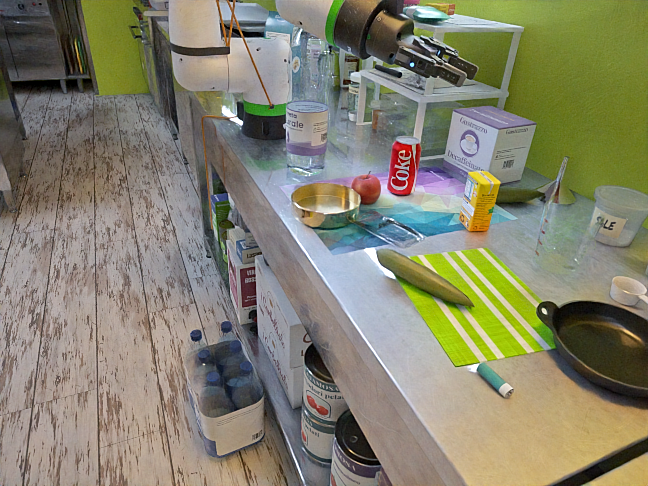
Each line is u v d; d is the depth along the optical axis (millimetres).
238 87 1207
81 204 2618
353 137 1339
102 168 3058
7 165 2383
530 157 1197
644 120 918
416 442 558
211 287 2028
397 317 668
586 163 1052
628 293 704
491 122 1030
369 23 717
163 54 3253
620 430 520
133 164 3139
